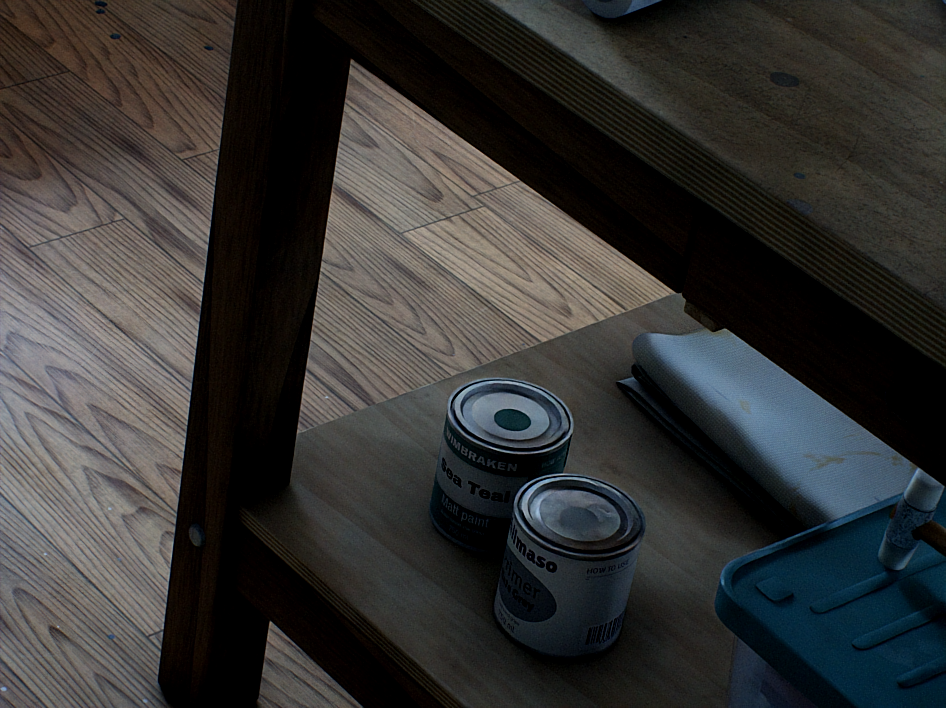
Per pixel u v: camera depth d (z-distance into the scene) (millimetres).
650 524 2410
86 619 2573
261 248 2196
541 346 2612
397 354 3006
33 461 2755
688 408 2490
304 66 2117
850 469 2470
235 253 2224
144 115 3341
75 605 2586
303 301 2263
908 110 1791
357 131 3387
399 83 2023
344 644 2284
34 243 3076
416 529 2354
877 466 2484
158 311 3004
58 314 2970
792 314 1778
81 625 2565
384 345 3016
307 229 2219
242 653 2462
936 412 1707
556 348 2613
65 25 3494
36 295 2993
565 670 2233
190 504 2383
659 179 1841
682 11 1858
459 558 2330
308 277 2251
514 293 3141
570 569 2191
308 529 2332
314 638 2316
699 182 1722
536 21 1814
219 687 2466
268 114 2137
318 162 2186
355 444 2440
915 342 1621
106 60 3436
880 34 1876
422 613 2264
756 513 2446
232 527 2357
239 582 2381
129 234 3120
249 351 2251
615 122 1765
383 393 2942
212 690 2461
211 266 2256
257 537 2342
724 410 2478
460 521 2332
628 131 1758
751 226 1698
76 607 2584
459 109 1979
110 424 2824
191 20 3554
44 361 2896
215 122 3352
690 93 1765
